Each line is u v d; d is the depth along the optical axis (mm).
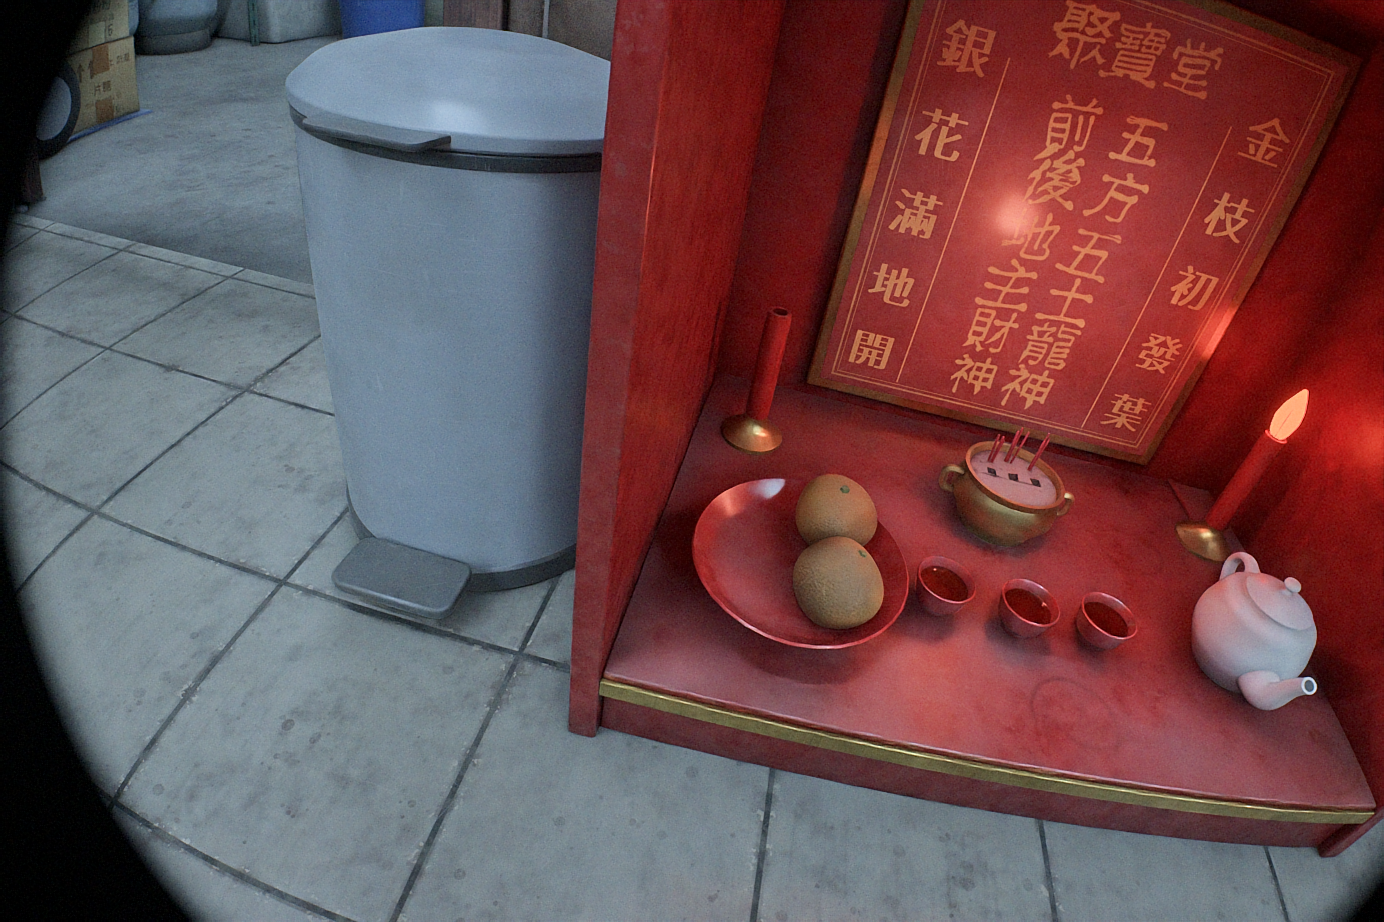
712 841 412
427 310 395
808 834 427
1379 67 499
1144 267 606
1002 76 541
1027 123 557
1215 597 500
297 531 536
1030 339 657
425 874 357
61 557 447
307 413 655
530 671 484
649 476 424
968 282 636
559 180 380
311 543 530
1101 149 559
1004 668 480
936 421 738
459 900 351
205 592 467
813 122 594
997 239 611
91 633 409
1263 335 639
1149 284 614
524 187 371
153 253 840
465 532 495
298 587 493
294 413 651
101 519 489
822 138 600
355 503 524
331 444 628
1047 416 699
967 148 574
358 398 444
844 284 652
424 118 337
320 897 330
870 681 450
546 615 527
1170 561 620
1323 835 451
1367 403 541
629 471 349
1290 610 462
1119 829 459
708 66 301
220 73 1650
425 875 357
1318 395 604
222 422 616
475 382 427
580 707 432
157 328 711
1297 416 560
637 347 295
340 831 363
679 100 262
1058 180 577
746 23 376
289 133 1330
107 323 696
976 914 400
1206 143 543
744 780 450
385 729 423
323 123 321
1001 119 558
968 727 433
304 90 350
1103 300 628
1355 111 522
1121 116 543
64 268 764
